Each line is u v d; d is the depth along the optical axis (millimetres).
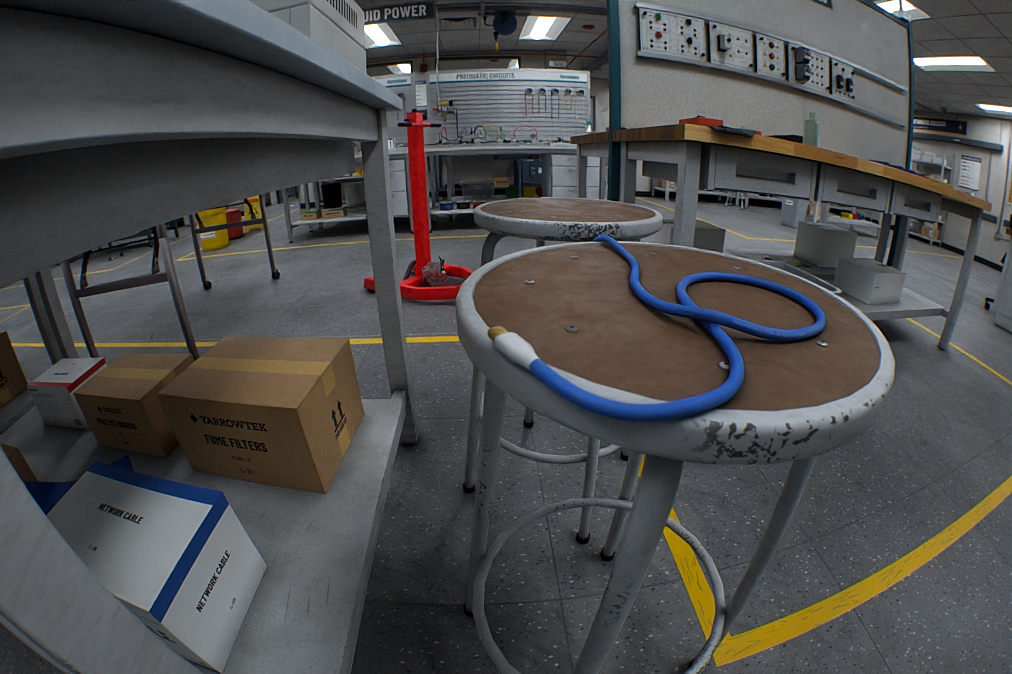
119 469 441
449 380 1417
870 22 1173
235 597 413
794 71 1322
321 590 485
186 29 174
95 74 125
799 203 4378
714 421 148
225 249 3927
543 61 6176
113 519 355
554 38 5339
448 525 836
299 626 424
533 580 696
